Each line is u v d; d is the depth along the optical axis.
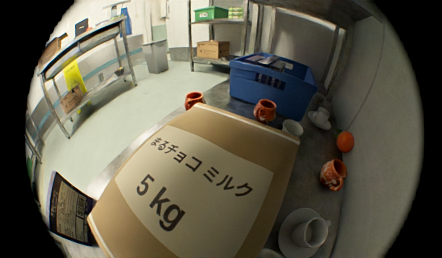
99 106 0.880
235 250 0.086
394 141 0.077
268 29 0.903
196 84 1.060
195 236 0.089
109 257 0.064
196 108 0.316
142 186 0.122
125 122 0.689
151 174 0.134
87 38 0.364
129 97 0.943
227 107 0.458
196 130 0.197
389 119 0.102
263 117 0.367
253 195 0.123
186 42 1.468
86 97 0.665
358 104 0.289
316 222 0.152
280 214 0.208
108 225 0.088
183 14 1.137
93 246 0.079
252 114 0.434
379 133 0.145
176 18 1.225
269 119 0.368
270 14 0.772
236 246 0.088
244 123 0.261
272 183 0.140
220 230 0.095
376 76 0.151
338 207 0.192
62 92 0.672
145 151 0.168
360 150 0.228
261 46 1.075
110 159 0.480
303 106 0.362
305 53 0.860
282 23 0.782
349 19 0.187
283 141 0.222
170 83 1.098
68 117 0.471
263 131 0.243
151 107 0.805
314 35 0.682
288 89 0.359
